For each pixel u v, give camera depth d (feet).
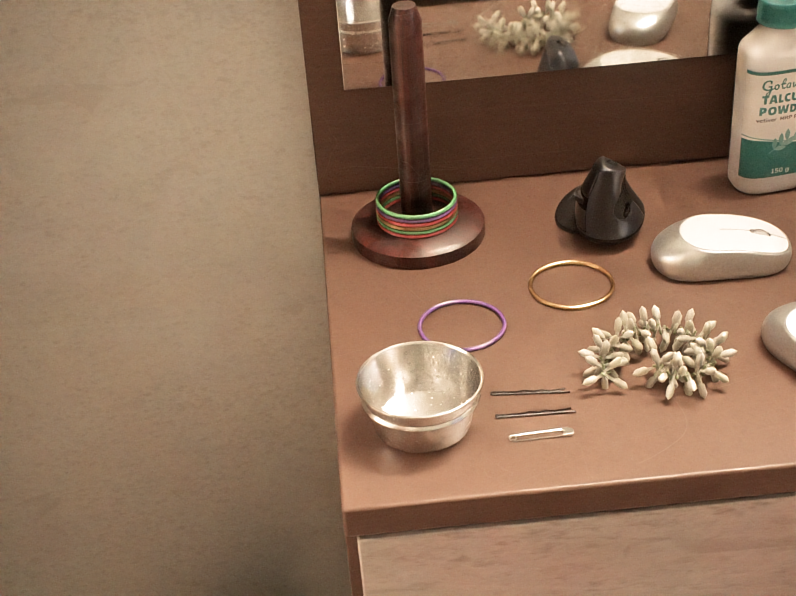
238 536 4.926
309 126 4.041
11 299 4.301
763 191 3.924
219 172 4.105
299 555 4.999
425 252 3.730
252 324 4.419
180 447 4.679
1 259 4.218
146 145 4.038
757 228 3.648
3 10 3.779
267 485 4.802
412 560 3.117
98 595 5.038
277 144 4.067
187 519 4.863
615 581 3.201
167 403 4.571
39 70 3.884
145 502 4.805
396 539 3.077
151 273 4.285
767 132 3.816
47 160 4.042
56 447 4.641
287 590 5.093
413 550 3.100
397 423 3.072
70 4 3.783
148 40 3.857
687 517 3.103
